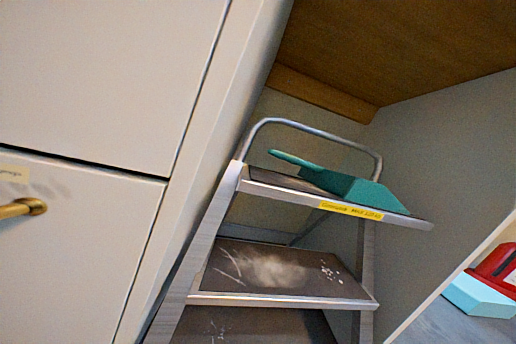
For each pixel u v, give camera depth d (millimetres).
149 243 134
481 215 222
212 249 273
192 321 295
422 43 259
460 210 243
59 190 109
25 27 82
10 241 115
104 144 105
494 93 264
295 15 273
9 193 105
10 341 144
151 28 90
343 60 347
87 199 114
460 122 291
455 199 254
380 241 334
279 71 432
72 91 93
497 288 744
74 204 114
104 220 121
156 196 121
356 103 494
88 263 131
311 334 331
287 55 383
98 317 151
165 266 171
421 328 425
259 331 309
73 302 141
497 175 224
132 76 95
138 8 86
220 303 198
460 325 476
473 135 266
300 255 329
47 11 81
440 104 338
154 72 96
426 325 439
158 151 111
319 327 350
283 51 372
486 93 274
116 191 116
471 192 240
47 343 151
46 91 91
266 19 122
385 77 363
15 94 90
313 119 509
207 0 89
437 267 240
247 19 95
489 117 257
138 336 207
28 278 127
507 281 739
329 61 362
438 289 233
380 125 475
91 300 143
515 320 577
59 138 100
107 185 113
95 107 97
